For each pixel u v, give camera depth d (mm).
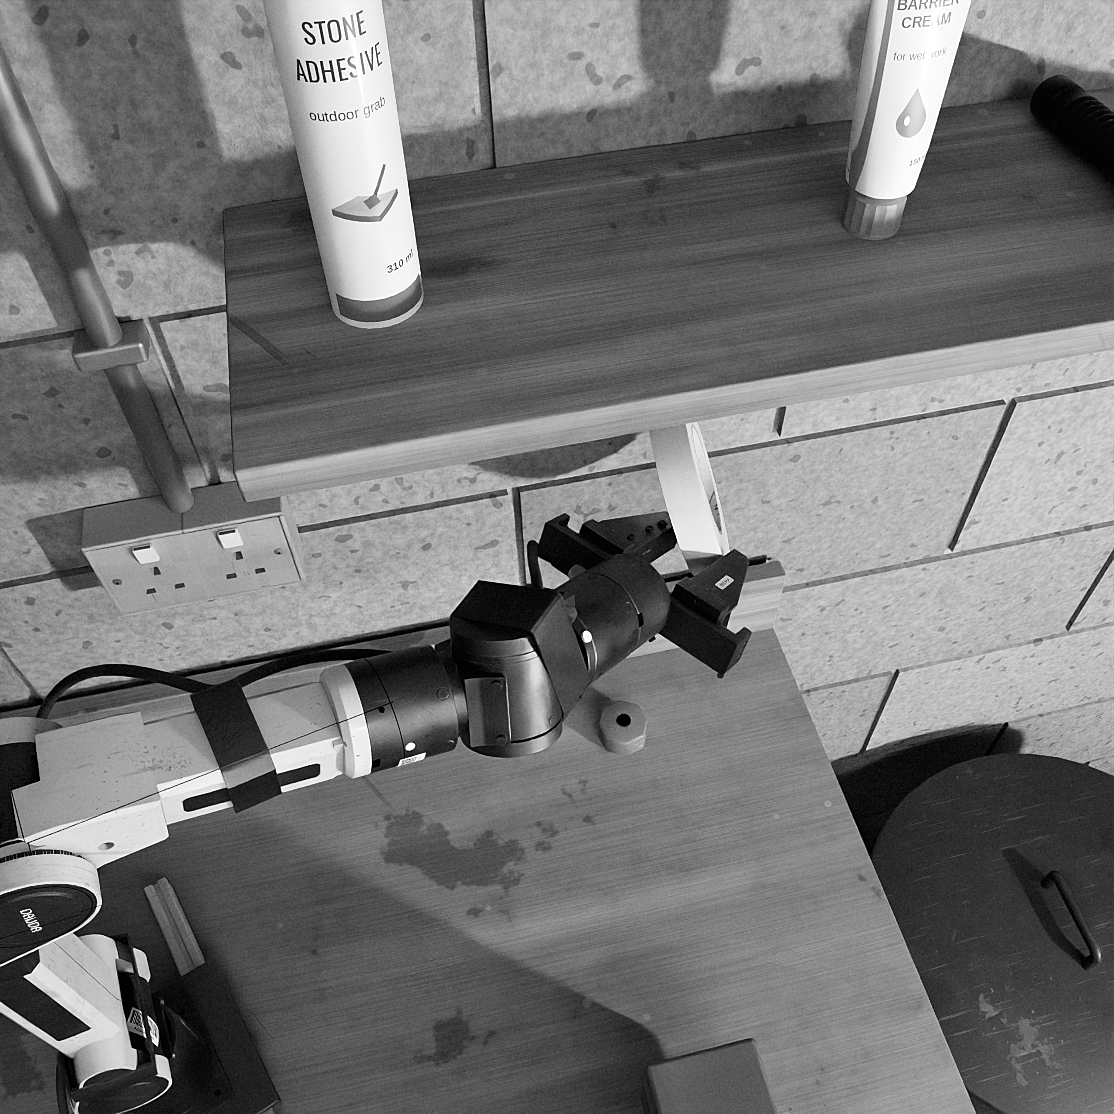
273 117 583
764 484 938
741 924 888
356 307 536
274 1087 794
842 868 916
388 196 493
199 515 769
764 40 613
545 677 552
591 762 985
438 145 619
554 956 875
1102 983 1175
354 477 504
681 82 622
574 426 510
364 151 469
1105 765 1718
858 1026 834
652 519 729
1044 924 1217
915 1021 835
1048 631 1288
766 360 524
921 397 893
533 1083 814
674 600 654
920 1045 824
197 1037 779
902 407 897
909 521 1035
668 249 582
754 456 905
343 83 442
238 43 548
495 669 540
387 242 509
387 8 551
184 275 647
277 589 899
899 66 508
